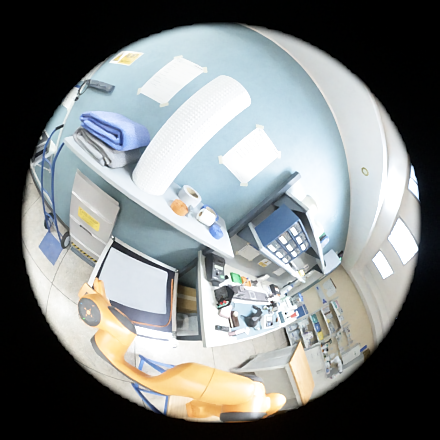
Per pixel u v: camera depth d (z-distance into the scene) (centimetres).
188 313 116.5
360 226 91.1
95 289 23.1
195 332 102.2
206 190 69.3
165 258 100.1
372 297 84.2
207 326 51.4
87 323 8.0
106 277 44.9
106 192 56.7
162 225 79.3
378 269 80.5
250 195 74.9
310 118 44.3
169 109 39.2
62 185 37.1
